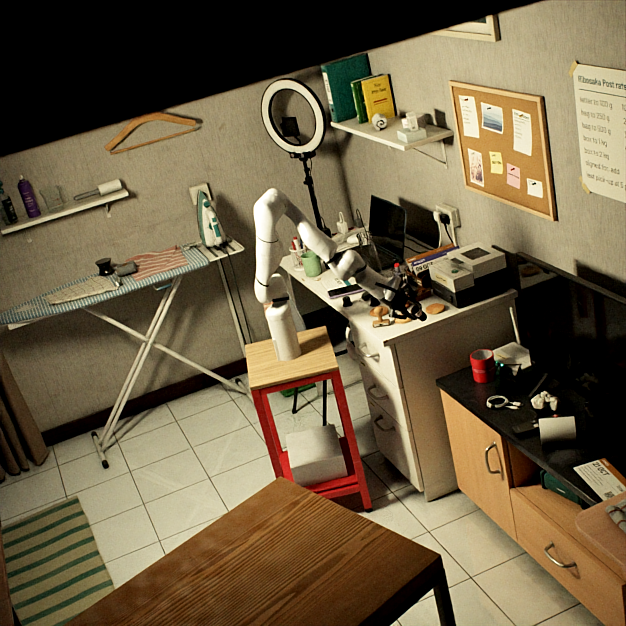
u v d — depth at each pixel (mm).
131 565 3575
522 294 3012
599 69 2524
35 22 367
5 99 373
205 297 4644
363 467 3843
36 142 382
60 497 4133
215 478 4005
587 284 2645
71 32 373
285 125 4255
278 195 2975
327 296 3662
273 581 1839
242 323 4767
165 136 4231
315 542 1921
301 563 1870
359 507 3602
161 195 4389
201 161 4405
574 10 2544
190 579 1899
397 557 1825
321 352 3411
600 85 2545
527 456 2799
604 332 2641
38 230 4232
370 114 3805
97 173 4245
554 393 3038
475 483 3300
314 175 4641
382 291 3054
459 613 2983
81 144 4176
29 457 4527
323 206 4716
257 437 4241
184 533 3691
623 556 2050
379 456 3891
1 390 4390
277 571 1864
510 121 3030
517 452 2984
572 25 2576
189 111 4305
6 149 379
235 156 4458
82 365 4525
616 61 2458
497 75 3025
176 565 1950
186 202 4445
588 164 2724
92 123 388
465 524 3376
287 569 1863
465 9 433
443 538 3331
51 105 380
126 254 4422
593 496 2528
